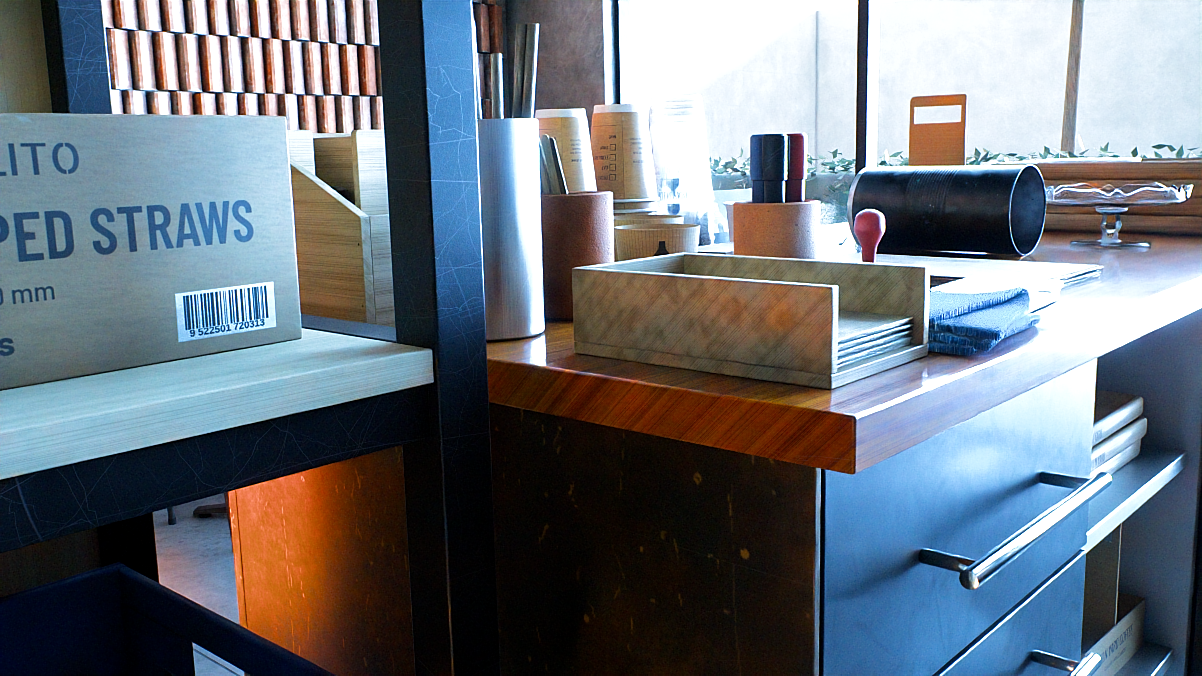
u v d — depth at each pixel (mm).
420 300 553
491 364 682
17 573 831
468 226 558
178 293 530
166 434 448
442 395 555
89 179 492
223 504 3317
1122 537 1341
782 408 540
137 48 3235
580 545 673
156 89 3315
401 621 815
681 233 928
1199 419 1263
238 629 692
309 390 498
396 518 800
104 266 500
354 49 3820
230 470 478
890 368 617
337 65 3777
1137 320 846
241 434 480
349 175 961
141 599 781
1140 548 1328
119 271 506
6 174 465
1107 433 1154
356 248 784
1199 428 1265
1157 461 1237
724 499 591
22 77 801
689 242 937
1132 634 1292
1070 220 1504
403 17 530
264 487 923
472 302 565
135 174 508
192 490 465
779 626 579
